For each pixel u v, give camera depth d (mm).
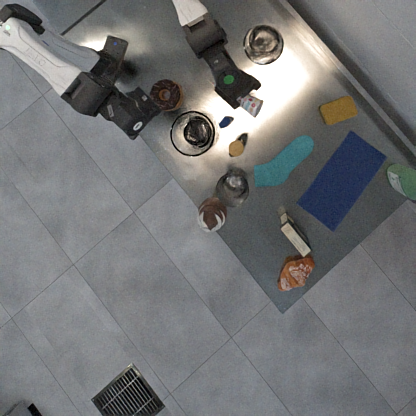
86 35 1102
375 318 1835
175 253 1870
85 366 1816
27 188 1906
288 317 1837
